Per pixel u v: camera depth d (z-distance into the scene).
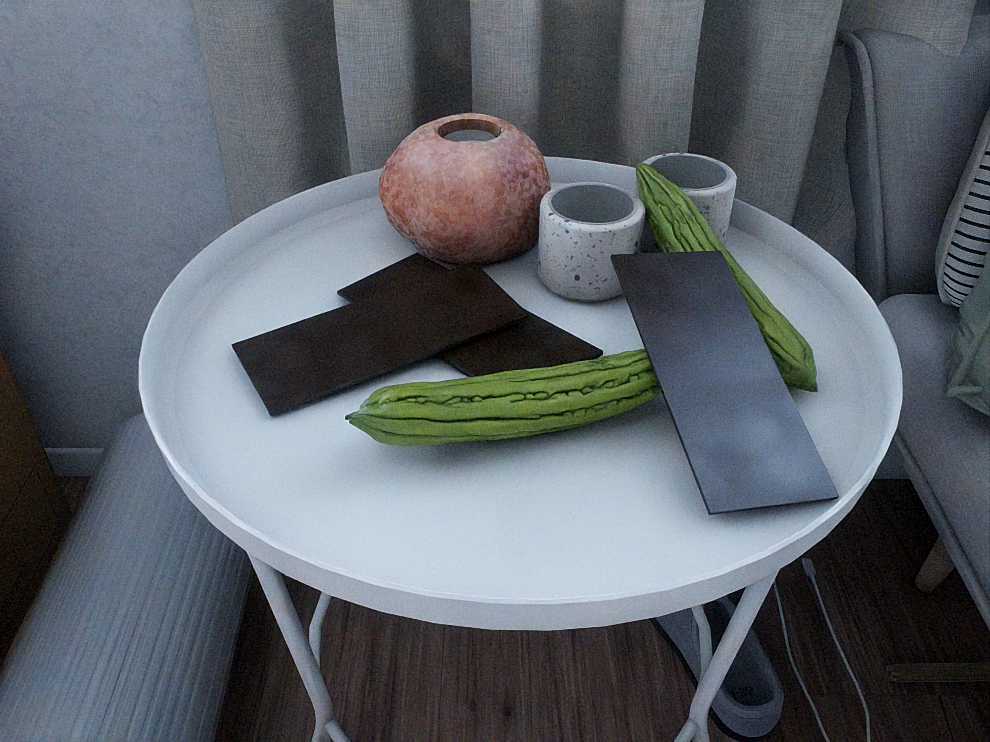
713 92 0.784
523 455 0.467
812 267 0.606
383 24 0.677
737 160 0.781
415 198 0.596
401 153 0.602
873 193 0.774
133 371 1.060
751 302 0.517
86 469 1.151
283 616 0.573
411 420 0.439
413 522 0.429
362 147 0.740
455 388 0.450
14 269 0.970
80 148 0.883
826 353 0.543
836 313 0.575
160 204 0.922
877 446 0.468
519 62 0.681
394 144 0.738
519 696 0.908
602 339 0.553
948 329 0.722
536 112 0.714
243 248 0.624
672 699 0.907
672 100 0.701
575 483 0.451
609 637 0.966
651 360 0.471
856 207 0.836
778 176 0.774
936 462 0.656
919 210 0.772
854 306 0.563
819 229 0.865
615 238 0.553
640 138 0.723
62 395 1.083
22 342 1.032
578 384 0.464
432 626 0.976
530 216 0.604
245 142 0.789
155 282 0.982
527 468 0.459
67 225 0.937
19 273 0.974
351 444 0.473
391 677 0.924
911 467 0.707
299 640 0.594
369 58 0.692
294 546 0.416
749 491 0.430
